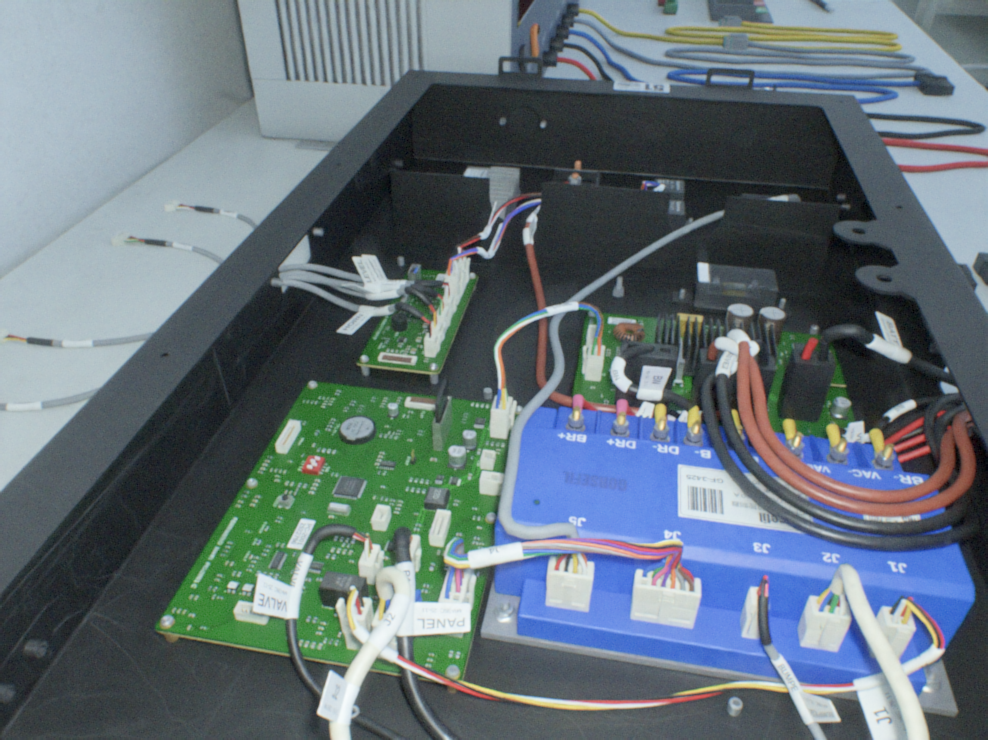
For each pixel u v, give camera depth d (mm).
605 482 387
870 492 372
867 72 1170
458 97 833
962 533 353
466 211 677
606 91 763
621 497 379
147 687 358
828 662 346
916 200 558
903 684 279
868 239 508
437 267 678
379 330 577
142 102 894
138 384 381
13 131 713
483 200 668
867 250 662
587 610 366
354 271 672
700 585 351
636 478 389
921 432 468
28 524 308
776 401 510
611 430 457
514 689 358
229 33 1063
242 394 531
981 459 425
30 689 355
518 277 665
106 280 663
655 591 350
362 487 446
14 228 727
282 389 538
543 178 837
